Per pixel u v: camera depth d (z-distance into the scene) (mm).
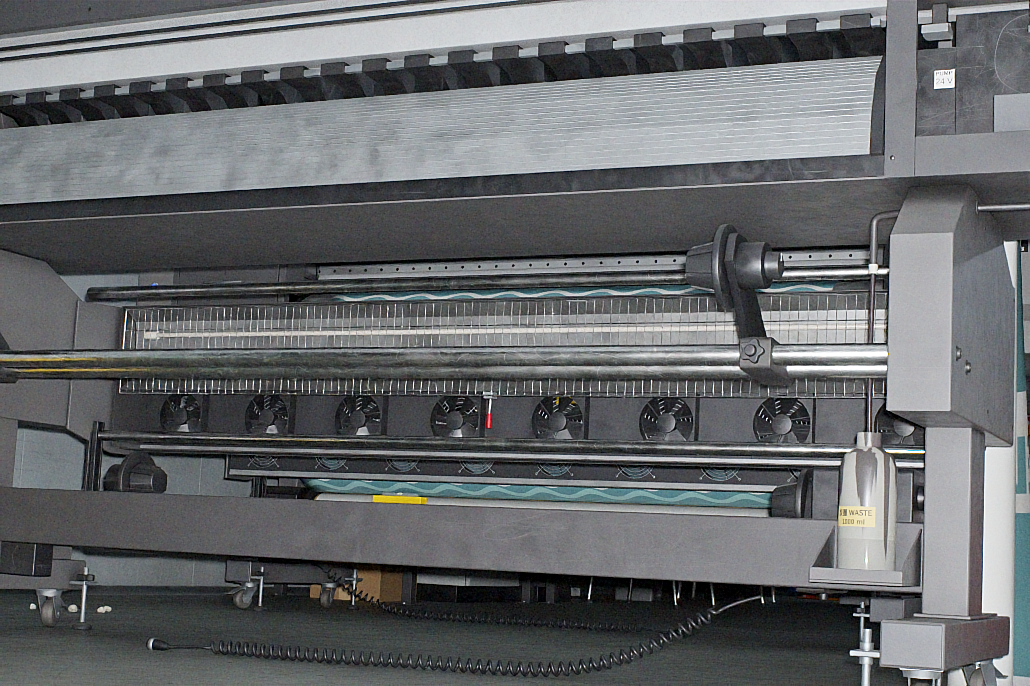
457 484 4746
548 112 2655
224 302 5228
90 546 3193
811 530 2593
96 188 3006
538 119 2656
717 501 4450
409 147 2739
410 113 2774
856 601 4485
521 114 2675
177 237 3163
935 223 2306
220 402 3715
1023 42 2434
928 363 2258
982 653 2504
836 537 2575
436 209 2781
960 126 2457
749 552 2631
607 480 4365
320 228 3001
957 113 2462
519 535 2806
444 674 2844
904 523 2533
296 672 2716
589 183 2597
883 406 3051
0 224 3118
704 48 2666
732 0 2613
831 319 3075
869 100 2423
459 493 4790
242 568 4996
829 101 2450
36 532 3252
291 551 2994
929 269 2275
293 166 2830
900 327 2281
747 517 2641
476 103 2729
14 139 3163
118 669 2577
